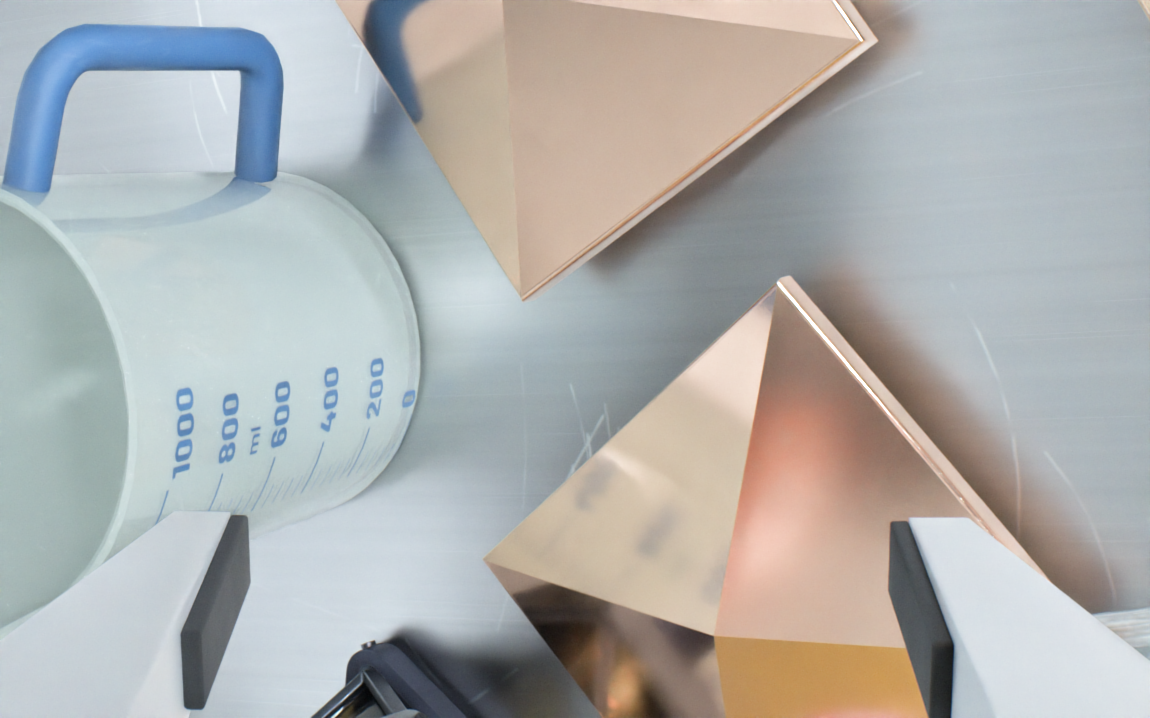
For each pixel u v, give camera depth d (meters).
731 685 0.543
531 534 0.602
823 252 0.578
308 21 0.672
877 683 0.532
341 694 0.649
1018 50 0.546
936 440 0.562
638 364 0.611
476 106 0.594
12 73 0.743
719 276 0.596
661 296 0.607
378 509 0.663
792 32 0.550
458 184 0.613
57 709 0.194
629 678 0.576
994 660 0.196
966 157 0.555
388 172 0.657
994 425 0.553
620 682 0.580
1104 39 0.534
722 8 0.555
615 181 0.581
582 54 0.569
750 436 0.551
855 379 0.548
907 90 0.564
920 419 0.564
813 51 0.550
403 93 0.622
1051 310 0.543
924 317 0.563
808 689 0.538
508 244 0.602
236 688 0.697
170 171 0.705
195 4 0.697
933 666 0.206
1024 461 0.548
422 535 0.654
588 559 0.582
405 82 0.620
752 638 0.537
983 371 0.554
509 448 0.636
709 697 0.550
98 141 0.722
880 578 0.533
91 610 0.218
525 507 0.634
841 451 0.544
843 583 0.535
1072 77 0.539
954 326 0.558
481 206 0.607
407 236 0.654
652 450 0.576
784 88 0.557
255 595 0.691
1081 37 0.537
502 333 0.636
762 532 0.543
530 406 0.632
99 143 0.722
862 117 0.571
